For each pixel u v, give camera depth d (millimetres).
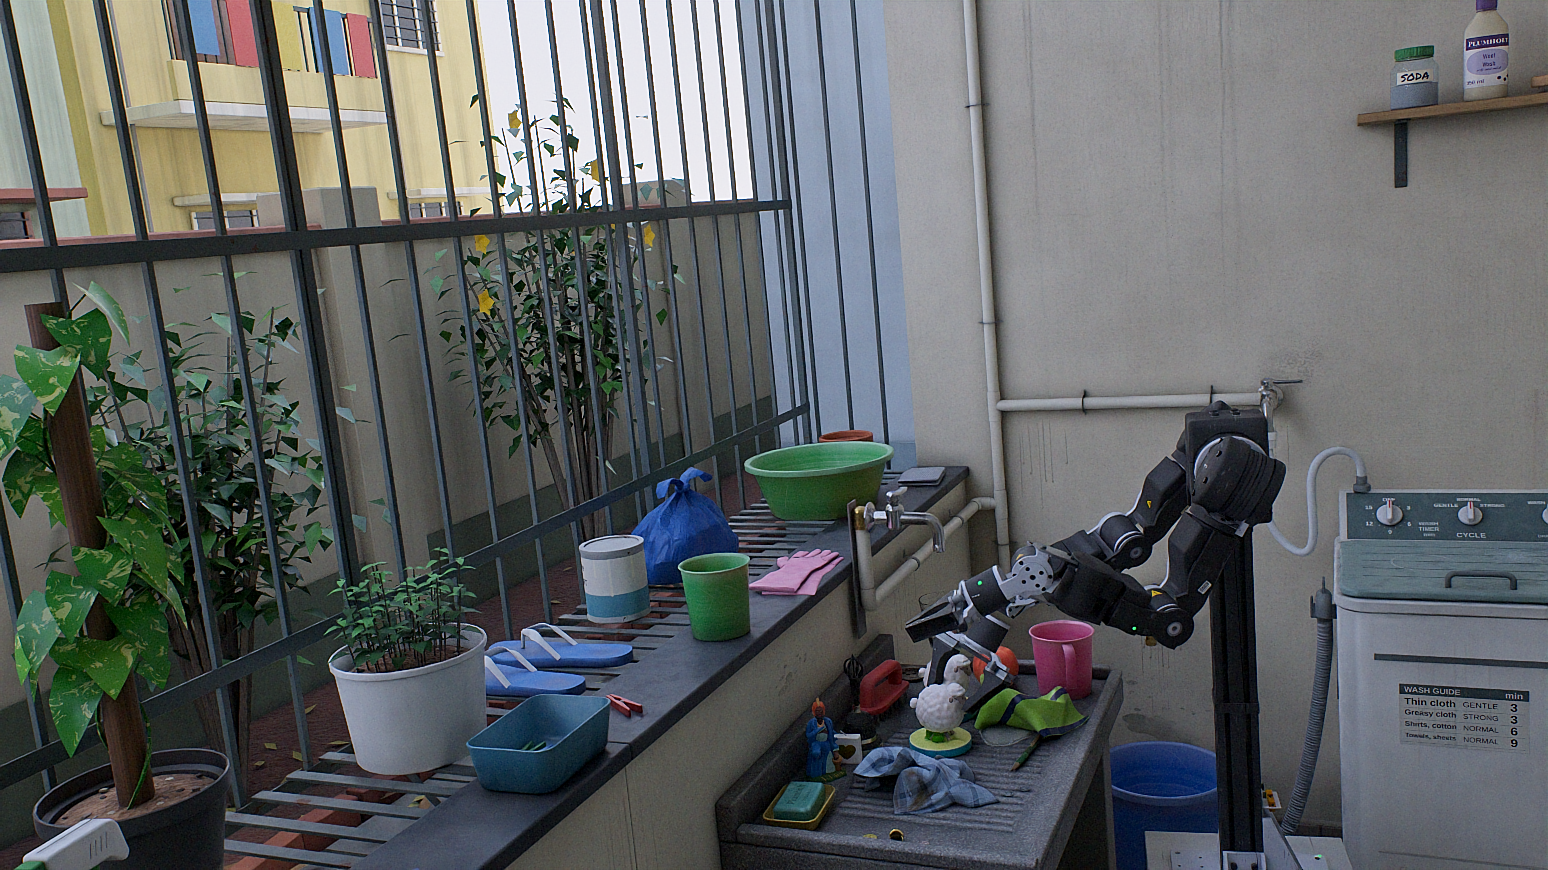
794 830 1872
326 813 3585
